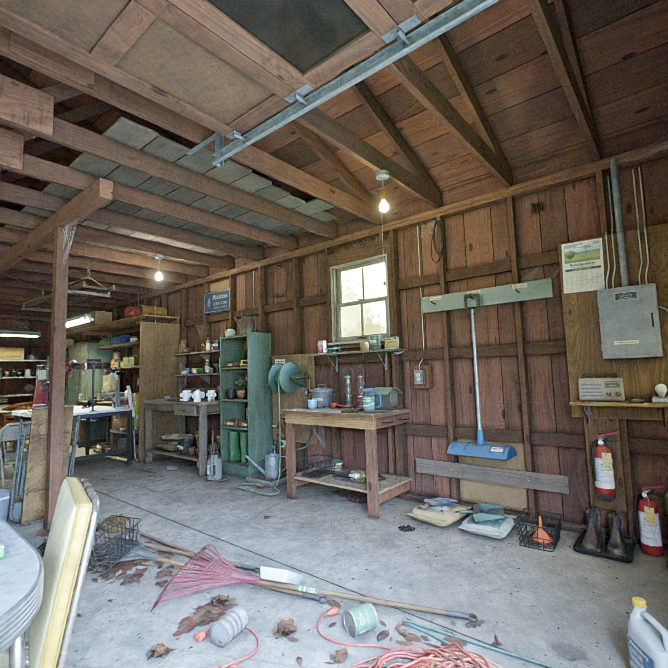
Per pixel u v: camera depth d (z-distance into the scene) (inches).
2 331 317.64
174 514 139.51
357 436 167.57
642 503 101.26
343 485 139.78
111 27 59.45
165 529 126.03
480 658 61.08
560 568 94.31
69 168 121.51
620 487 107.97
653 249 106.17
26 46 73.27
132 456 235.38
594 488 111.59
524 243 130.49
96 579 95.52
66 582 39.43
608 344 107.29
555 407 122.45
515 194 129.62
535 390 126.21
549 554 101.46
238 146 89.71
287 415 156.77
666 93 102.41
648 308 102.38
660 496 99.06
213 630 71.50
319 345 172.75
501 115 116.31
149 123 142.01
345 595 81.86
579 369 115.29
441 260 144.31
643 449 107.31
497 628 73.38
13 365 351.40
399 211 159.53
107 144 106.80
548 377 124.11
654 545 98.89
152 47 63.91
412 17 59.17
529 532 114.79
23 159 112.88
